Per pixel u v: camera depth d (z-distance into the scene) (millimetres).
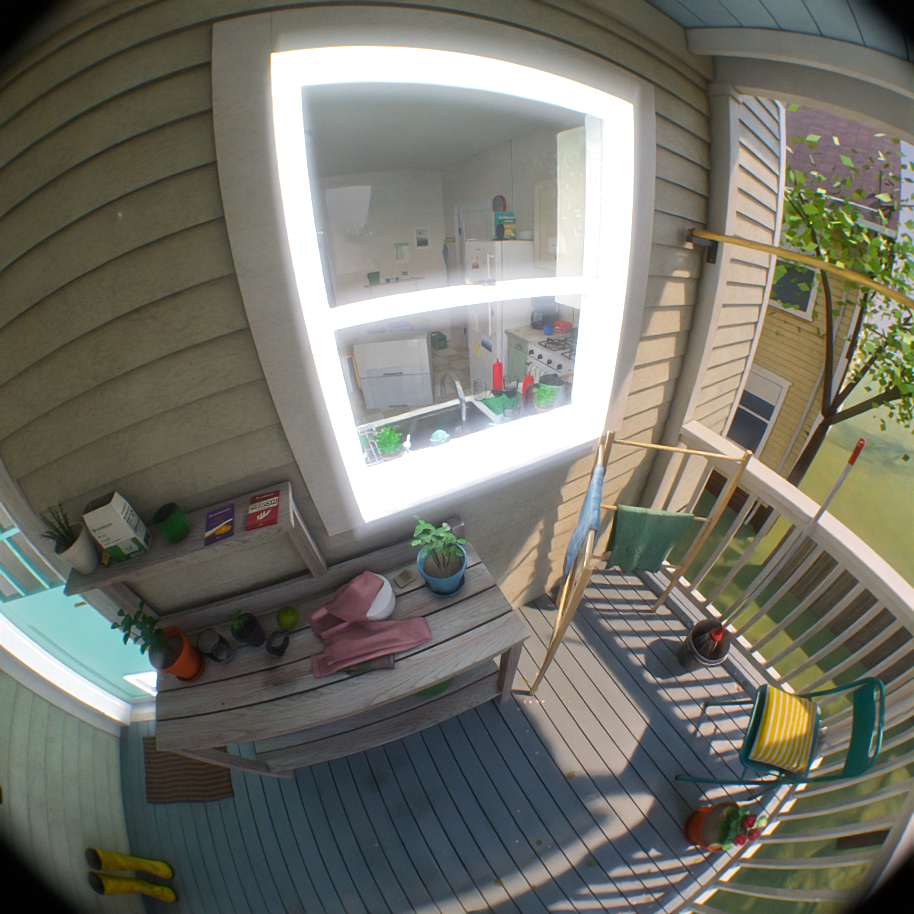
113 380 461
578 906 472
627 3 335
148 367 493
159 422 553
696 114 643
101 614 634
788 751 522
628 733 1112
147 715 1029
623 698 1259
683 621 1530
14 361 290
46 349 335
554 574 1730
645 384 1203
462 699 1149
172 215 378
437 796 967
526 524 1327
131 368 466
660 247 895
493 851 747
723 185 775
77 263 310
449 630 850
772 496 988
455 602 926
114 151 246
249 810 789
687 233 876
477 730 1220
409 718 1084
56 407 399
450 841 803
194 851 504
